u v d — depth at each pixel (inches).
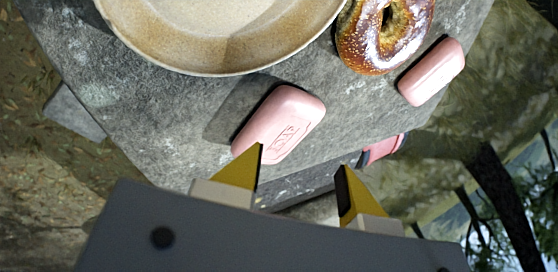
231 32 6.18
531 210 162.07
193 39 5.81
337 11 5.83
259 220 2.84
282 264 2.52
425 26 7.06
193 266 2.22
